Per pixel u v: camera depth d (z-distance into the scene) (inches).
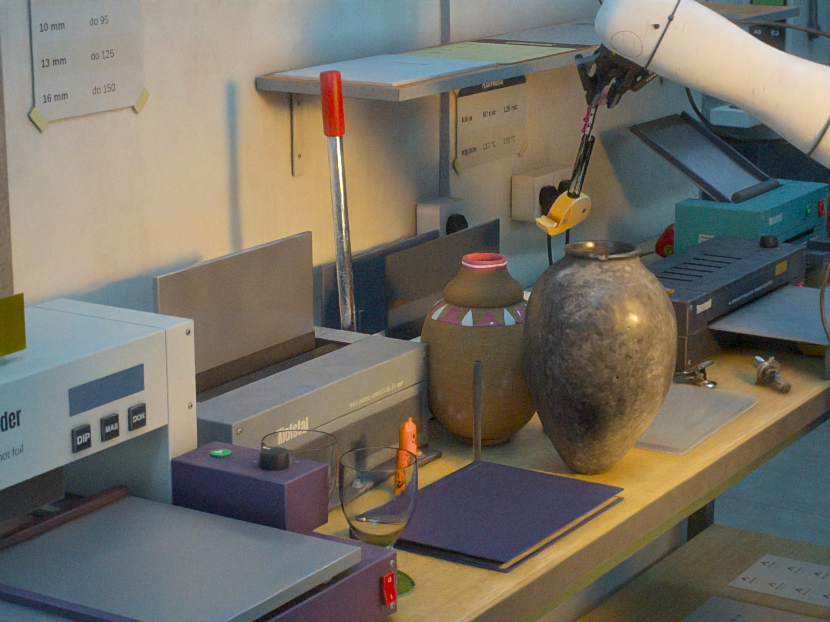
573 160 148.22
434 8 128.69
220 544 81.02
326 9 118.30
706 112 221.18
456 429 106.42
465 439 107.67
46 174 99.32
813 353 125.47
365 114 123.35
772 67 98.00
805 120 97.78
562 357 98.42
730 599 155.94
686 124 152.44
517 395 105.07
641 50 98.55
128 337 83.50
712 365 123.27
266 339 103.07
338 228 107.45
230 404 94.45
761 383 118.79
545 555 91.20
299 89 111.51
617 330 97.61
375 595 82.11
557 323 98.41
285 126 116.25
